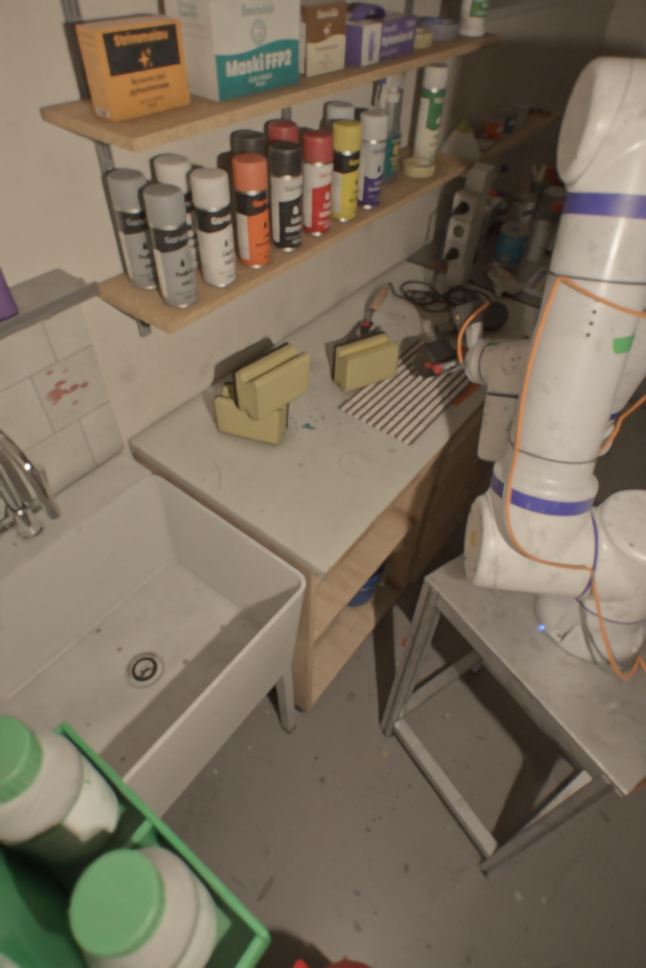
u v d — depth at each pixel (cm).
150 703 126.1
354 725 177.5
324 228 127.8
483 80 196.5
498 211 211.1
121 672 130.8
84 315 112.3
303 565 117.0
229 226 104.2
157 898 30.7
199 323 139.6
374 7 116.3
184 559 148.2
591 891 149.9
